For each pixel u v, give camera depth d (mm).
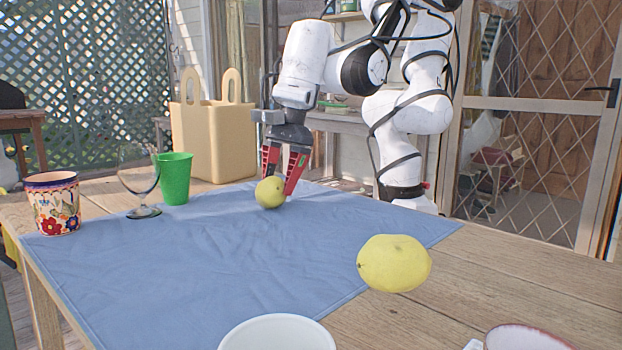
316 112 2462
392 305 473
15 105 2603
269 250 615
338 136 3092
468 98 2290
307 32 739
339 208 811
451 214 2512
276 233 681
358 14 2514
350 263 575
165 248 619
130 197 874
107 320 438
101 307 463
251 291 499
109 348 394
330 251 613
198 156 1006
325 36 758
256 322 342
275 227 707
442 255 605
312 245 634
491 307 471
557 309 469
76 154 4179
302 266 565
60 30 3860
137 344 400
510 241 659
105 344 400
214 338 410
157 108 4728
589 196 1961
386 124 1007
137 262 573
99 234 671
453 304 476
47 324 921
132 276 533
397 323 439
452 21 1006
